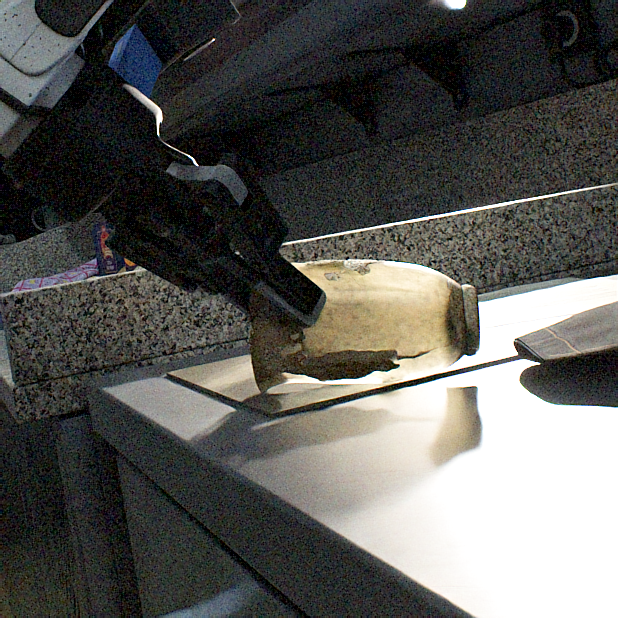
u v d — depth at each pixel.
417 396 0.435
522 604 0.209
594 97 1.130
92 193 0.407
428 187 1.517
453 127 1.424
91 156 0.401
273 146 2.207
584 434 0.330
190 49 0.440
